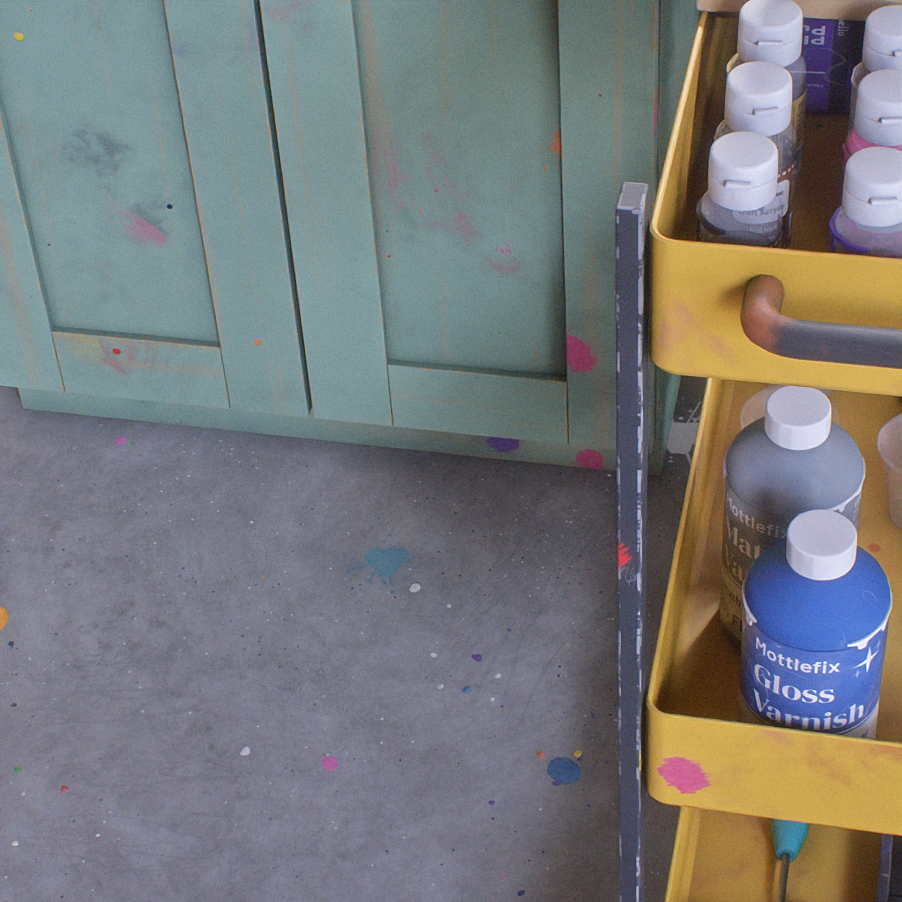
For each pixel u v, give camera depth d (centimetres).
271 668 178.6
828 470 114.1
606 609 181.2
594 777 168.6
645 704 113.7
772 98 94.0
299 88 166.0
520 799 167.5
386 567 186.1
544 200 169.3
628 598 106.0
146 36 166.7
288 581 185.6
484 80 163.0
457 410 185.3
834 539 106.6
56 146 175.9
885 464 133.9
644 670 111.3
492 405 184.0
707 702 121.0
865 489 132.4
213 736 173.7
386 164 170.2
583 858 163.2
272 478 194.9
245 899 162.2
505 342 180.0
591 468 193.4
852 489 114.7
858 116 94.5
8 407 203.8
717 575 127.9
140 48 167.6
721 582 122.4
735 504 116.3
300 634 181.1
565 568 184.9
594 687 175.2
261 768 171.1
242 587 185.3
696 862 149.7
